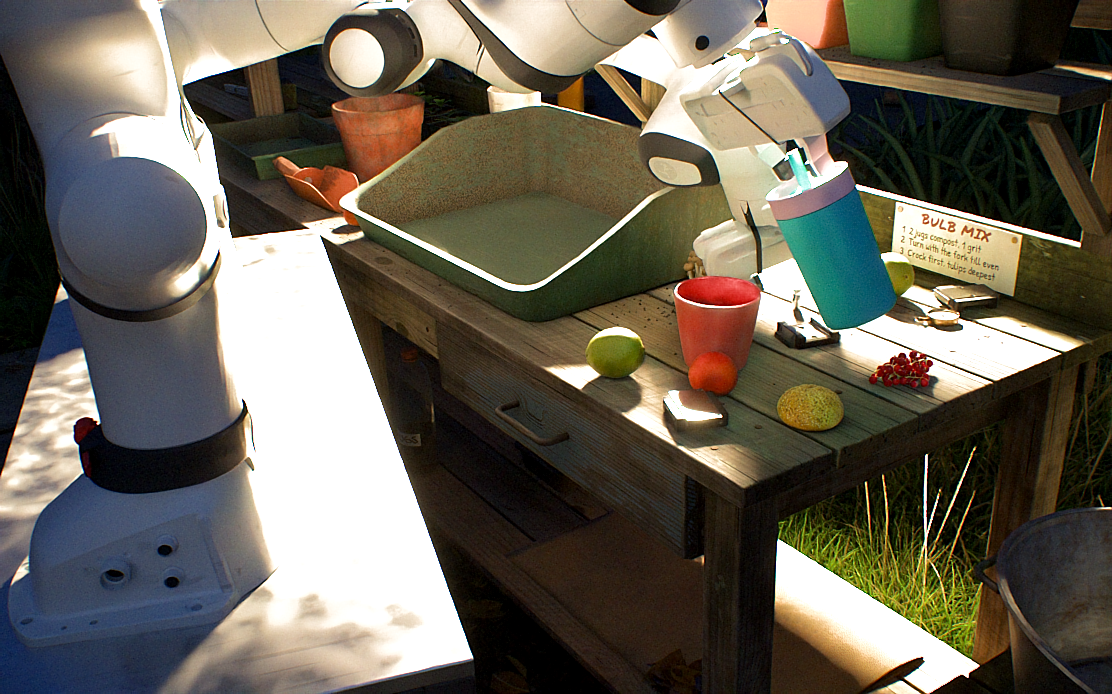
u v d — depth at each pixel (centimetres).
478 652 218.9
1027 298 151.3
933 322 147.0
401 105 232.4
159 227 72.5
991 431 278.6
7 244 451.8
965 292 152.2
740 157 128.4
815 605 182.6
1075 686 101.9
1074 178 131.0
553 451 147.2
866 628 177.2
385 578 92.9
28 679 83.3
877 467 142.1
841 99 90.3
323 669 82.7
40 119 80.8
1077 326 144.7
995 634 166.8
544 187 209.8
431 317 169.2
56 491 108.5
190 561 88.9
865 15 142.8
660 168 135.0
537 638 222.0
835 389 131.2
